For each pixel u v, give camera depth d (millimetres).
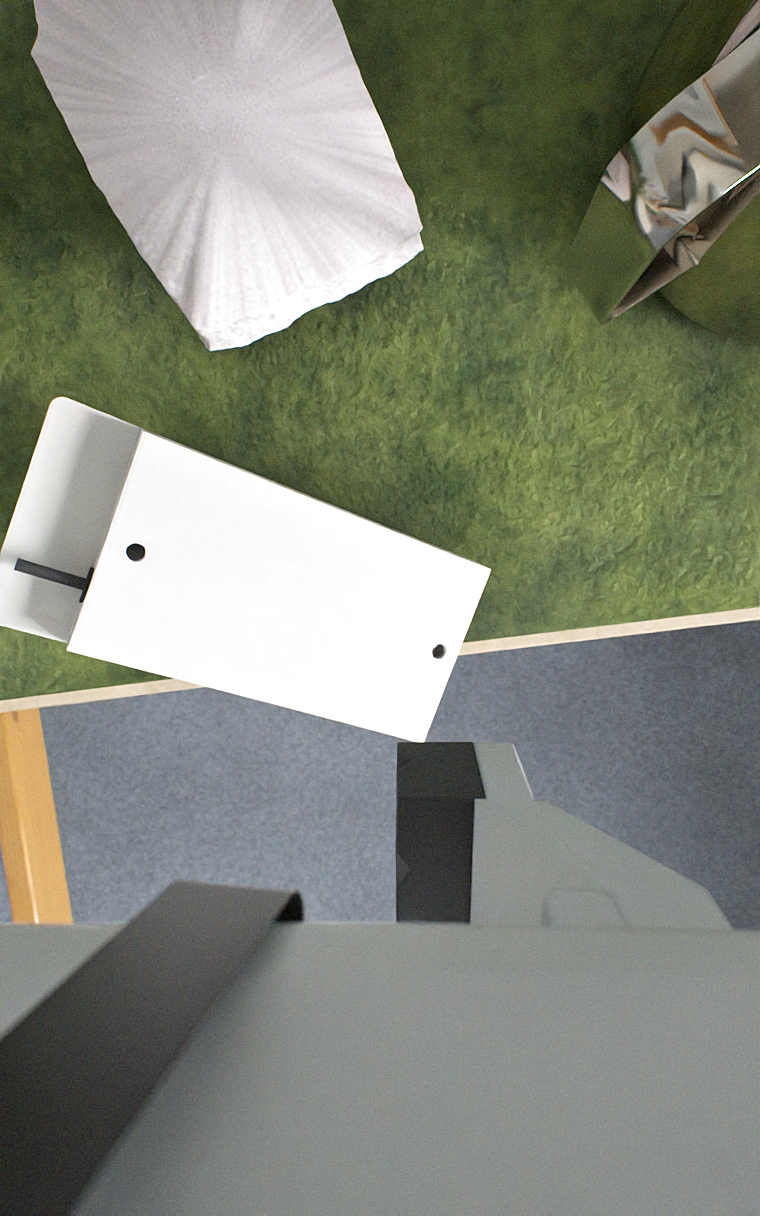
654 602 241
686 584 241
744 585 241
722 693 1105
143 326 234
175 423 237
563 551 240
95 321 234
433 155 230
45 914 767
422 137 230
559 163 230
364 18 227
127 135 195
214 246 198
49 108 229
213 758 1114
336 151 196
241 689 199
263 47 194
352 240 197
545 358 235
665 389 236
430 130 230
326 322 234
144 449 179
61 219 232
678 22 188
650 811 1120
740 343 235
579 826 75
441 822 82
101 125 195
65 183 231
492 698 1106
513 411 236
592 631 243
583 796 1118
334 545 200
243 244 198
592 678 1103
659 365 235
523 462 238
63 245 232
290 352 235
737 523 239
